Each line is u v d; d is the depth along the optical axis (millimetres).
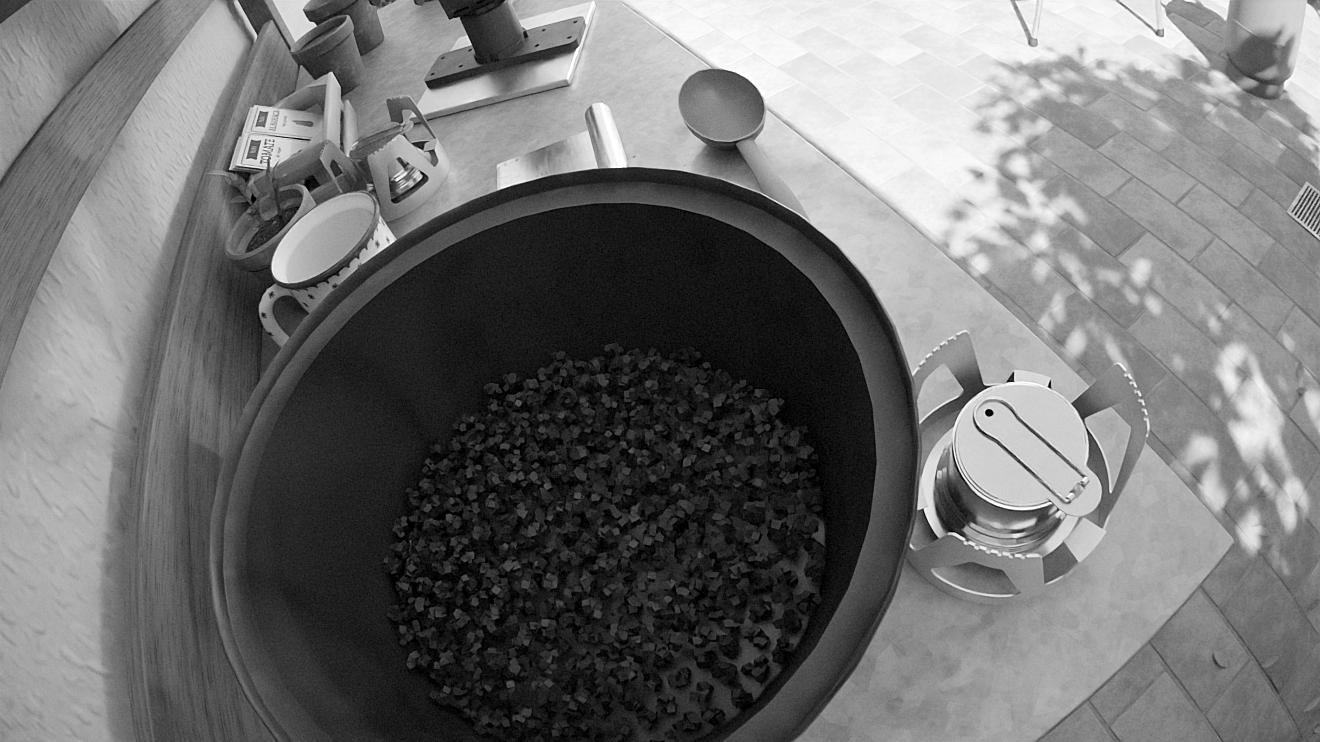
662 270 345
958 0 2285
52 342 302
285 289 398
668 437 347
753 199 293
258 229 518
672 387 349
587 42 740
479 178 590
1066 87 1763
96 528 267
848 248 413
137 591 228
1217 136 1435
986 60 1962
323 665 213
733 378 360
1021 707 198
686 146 539
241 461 264
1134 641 196
